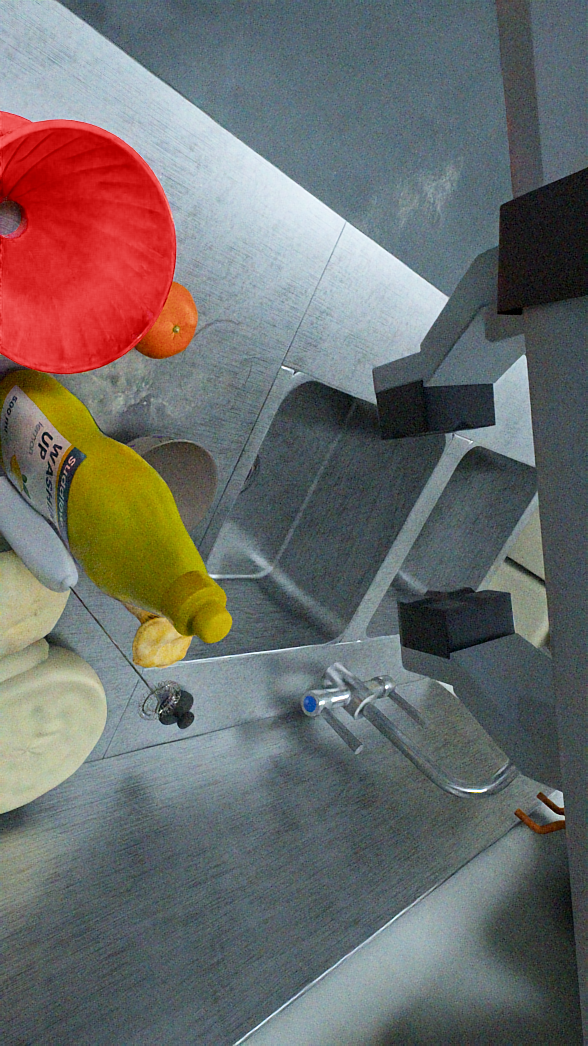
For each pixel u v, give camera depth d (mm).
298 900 663
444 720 1171
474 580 1234
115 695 672
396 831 831
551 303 82
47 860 577
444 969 685
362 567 937
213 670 770
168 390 515
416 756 883
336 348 619
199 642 776
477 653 123
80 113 373
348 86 1534
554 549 87
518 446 1012
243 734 867
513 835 967
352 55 1499
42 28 341
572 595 85
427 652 128
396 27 1537
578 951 94
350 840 777
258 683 858
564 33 76
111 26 1155
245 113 1402
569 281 77
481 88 1818
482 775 1057
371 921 681
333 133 1575
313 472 985
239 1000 542
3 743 535
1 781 557
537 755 104
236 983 554
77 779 673
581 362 79
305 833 753
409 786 935
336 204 1693
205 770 772
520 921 806
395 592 1285
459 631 123
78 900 556
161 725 758
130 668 665
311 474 984
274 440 889
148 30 1197
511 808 1007
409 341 689
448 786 854
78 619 581
